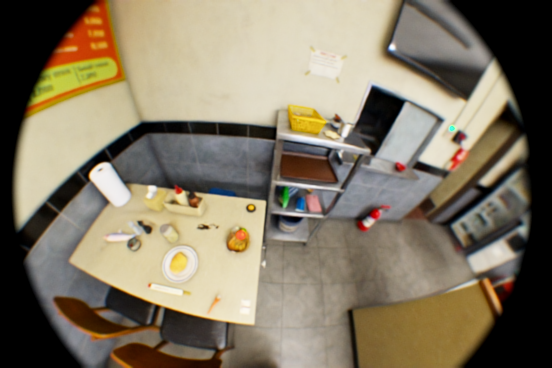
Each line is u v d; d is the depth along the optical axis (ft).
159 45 1.939
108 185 2.118
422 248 5.180
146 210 2.575
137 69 2.211
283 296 3.792
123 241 2.023
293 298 3.770
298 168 3.199
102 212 2.295
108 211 2.350
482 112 2.010
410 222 6.292
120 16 1.305
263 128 3.423
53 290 1.016
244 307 1.743
